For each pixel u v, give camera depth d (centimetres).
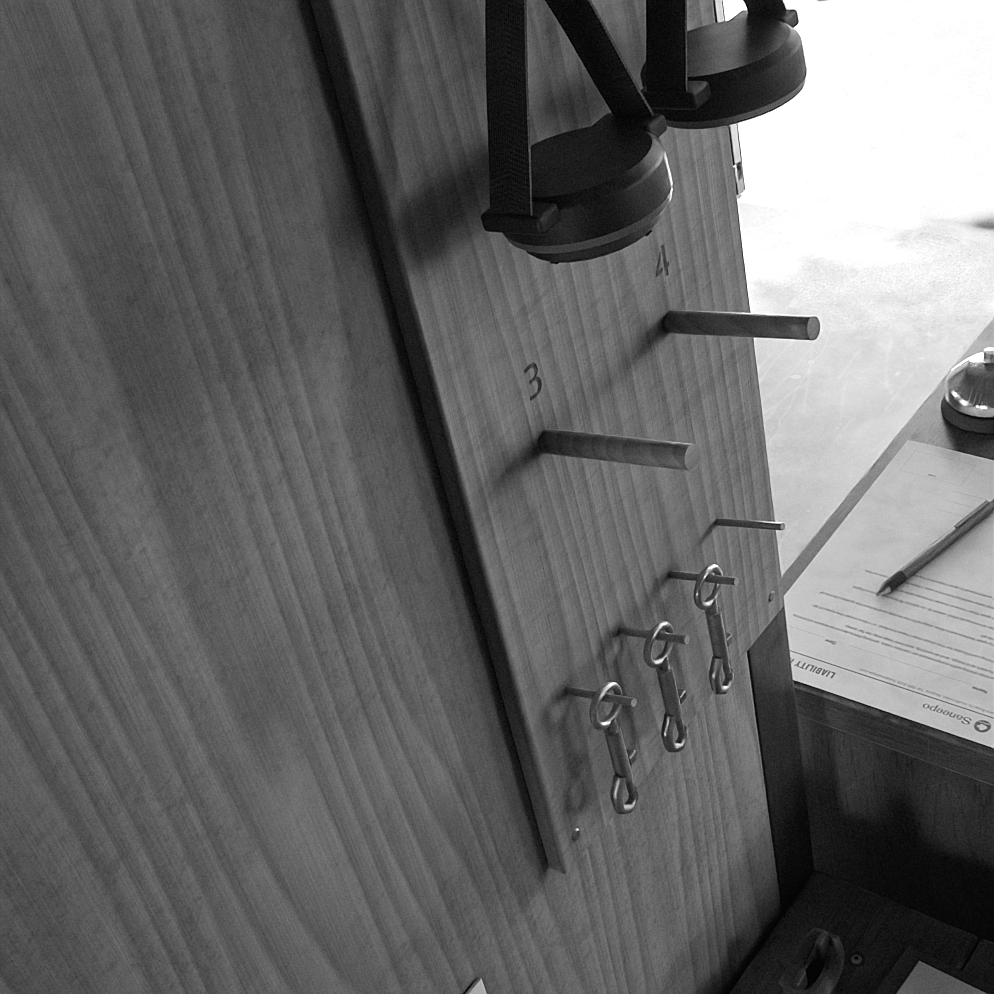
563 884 90.2
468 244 66.7
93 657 57.8
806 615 121.6
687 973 107.2
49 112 50.3
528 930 88.4
